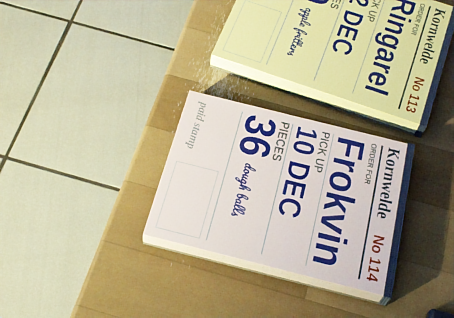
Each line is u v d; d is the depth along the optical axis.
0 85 1.421
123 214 0.494
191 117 0.513
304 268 0.470
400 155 0.511
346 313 0.474
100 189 1.339
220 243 0.474
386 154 0.510
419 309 0.478
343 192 0.496
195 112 0.515
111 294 0.469
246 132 0.511
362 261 0.475
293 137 0.512
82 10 1.512
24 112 1.399
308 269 0.470
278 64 0.538
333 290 0.477
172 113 0.530
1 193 1.323
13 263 1.268
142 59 1.468
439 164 0.526
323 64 0.540
